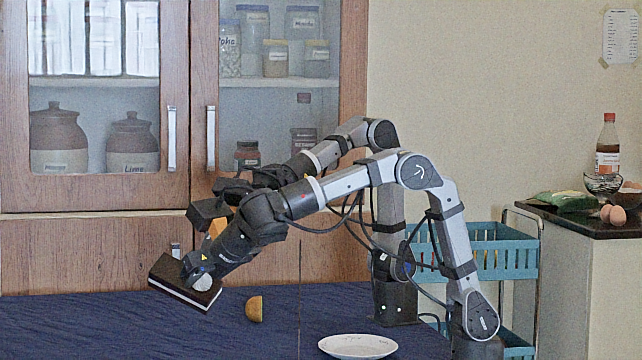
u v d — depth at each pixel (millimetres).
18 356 2084
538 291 3113
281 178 2130
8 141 2664
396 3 3277
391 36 3287
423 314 2389
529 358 3121
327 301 2543
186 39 2730
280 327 2315
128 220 2676
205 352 2129
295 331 2287
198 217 1884
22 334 2232
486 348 1914
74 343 2175
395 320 2342
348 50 2828
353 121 2264
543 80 3418
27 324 2307
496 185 3428
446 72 3341
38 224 2627
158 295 2574
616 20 3446
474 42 3349
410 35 3300
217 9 2738
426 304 3426
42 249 2637
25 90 2657
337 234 2803
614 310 3014
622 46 3463
